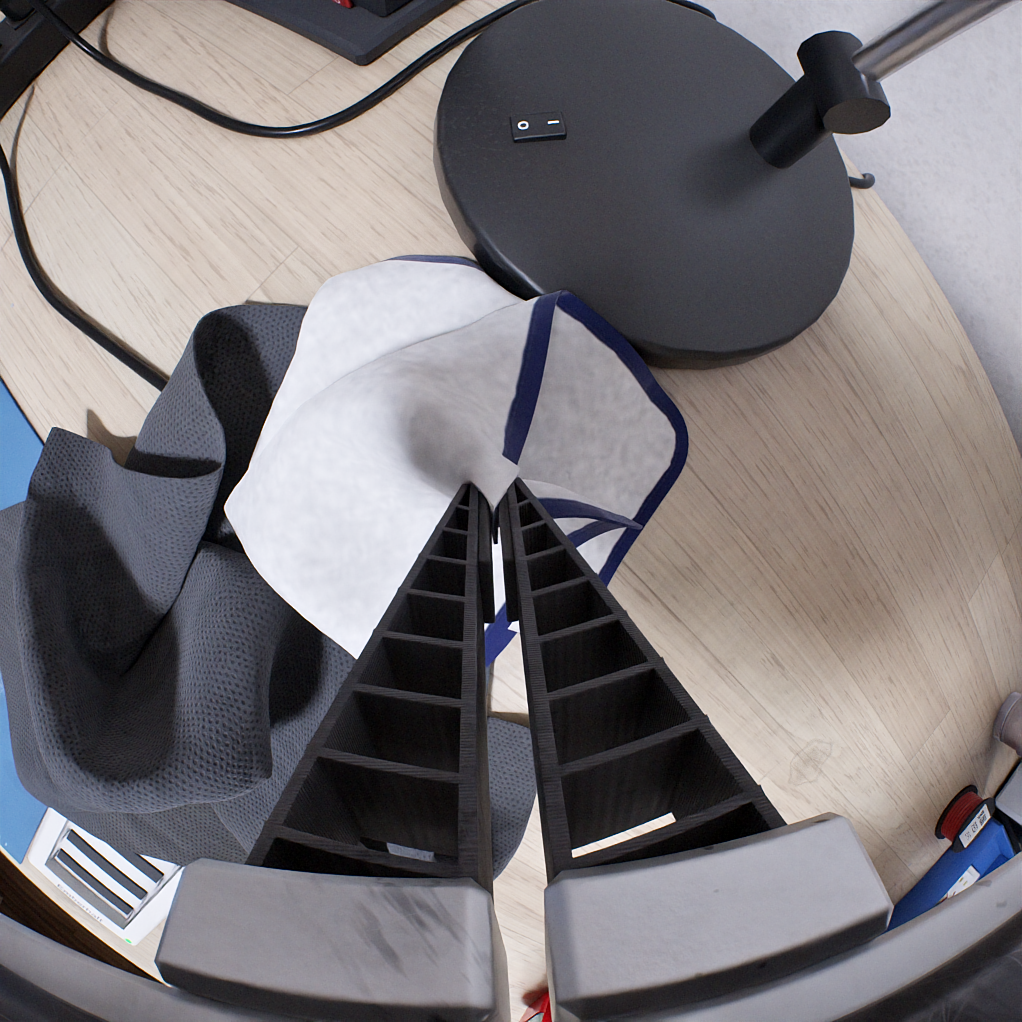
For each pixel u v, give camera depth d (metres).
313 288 0.159
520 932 0.204
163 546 0.138
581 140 0.140
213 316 0.142
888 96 0.136
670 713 0.051
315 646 0.163
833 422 0.186
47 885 0.175
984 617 0.214
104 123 0.134
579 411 0.153
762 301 0.156
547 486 0.118
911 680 0.211
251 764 0.116
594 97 0.137
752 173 0.146
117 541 0.147
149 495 0.129
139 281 0.150
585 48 0.135
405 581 0.073
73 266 0.144
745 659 0.195
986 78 0.089
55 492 0.135
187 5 0.128
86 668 0.130
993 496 0.204
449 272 0.151
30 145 0.128
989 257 0.156
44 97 0.123
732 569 0.188
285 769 0.157
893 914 0.241
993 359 0.197
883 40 0.074
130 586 0.147
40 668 0.102
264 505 0.133
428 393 0.110
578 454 0.162
